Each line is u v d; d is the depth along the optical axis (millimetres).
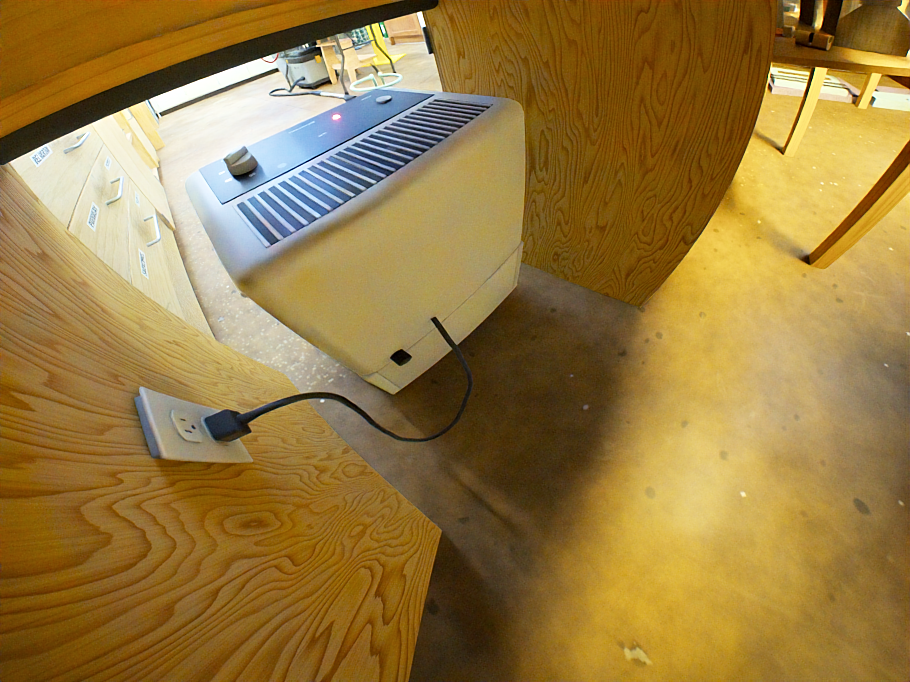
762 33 135
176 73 262
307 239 199
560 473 136
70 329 134
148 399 118
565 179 429
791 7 342
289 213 230
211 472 86
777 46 236
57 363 95
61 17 206
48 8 197
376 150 296
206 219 253
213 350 322
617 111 316
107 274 255
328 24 343
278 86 3443
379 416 338
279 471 127
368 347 257
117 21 238
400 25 3908
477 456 213
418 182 240
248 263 184
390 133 324
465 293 356
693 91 225
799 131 380
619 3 251
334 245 199
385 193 230
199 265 881
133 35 250
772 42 130
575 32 313
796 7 331
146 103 3041
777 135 511
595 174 380
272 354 523
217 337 586
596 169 376
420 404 348
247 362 378
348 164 283
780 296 187
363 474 193
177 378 190
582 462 140
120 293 248
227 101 3422
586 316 413
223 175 325
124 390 120
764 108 647
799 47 203
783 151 444
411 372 356
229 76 4103
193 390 189
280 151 350
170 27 268
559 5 310
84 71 216
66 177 412
